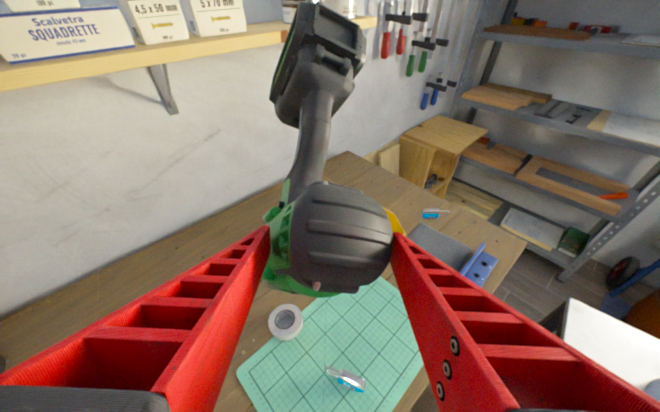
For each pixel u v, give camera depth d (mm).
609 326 543
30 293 610
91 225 624
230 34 512
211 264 95
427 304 86
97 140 552
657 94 1122
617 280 1354
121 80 530
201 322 65
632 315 1203
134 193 651
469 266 582
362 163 1004
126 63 400
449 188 1876
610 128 1098
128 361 62
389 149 1291
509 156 1534
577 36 1012
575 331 537
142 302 72
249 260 99
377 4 865
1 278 560
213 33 498
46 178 528
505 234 712
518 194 1747
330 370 473
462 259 644
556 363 61
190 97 629
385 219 127
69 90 488
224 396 450
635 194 1276
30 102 463
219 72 645
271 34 523
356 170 969
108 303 587
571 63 1276
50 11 349
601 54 1190
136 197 659
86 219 610
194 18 470
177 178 703
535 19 1240
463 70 1353
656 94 1124
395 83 1137
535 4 1277
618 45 935
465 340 64
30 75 343
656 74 1100
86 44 385
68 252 620
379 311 554
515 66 1447
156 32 443
